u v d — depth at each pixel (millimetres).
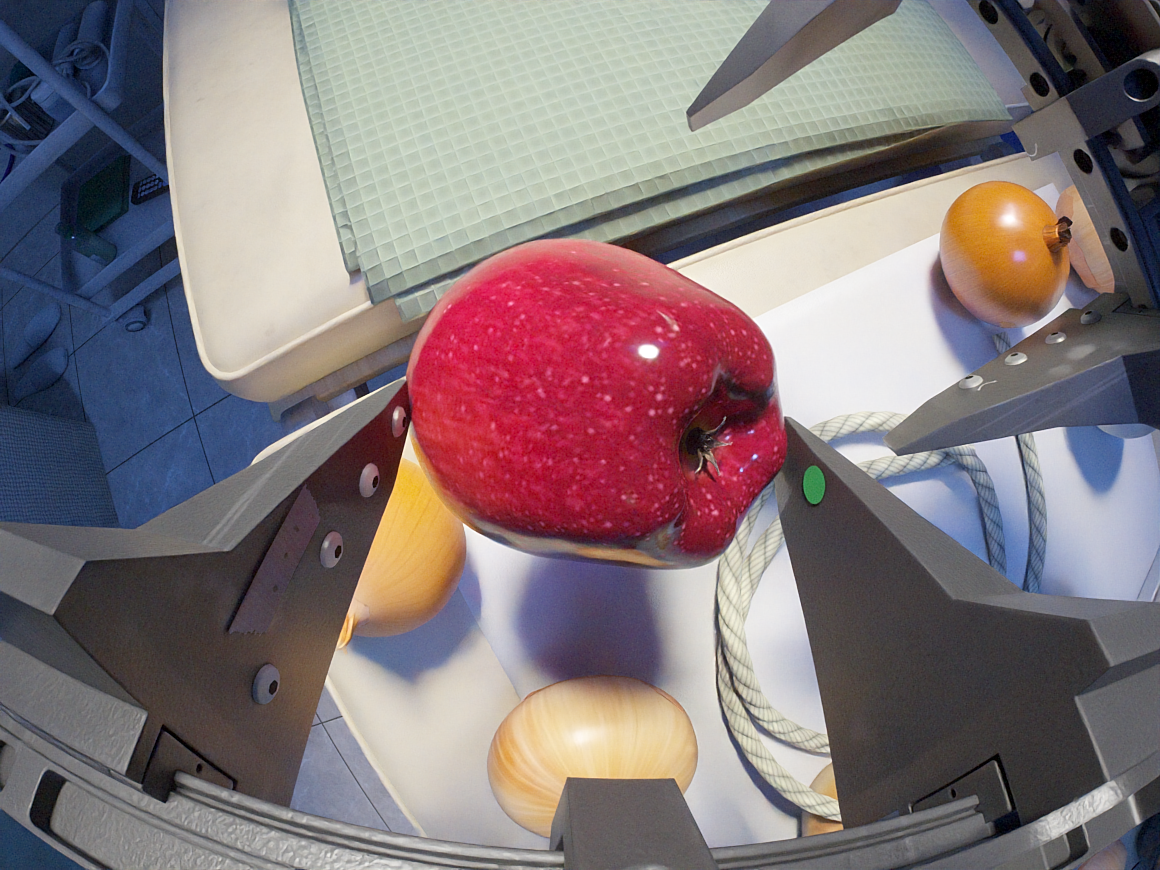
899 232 251
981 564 64
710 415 94
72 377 864
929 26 245
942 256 224
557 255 98
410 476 177
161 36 632
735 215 323
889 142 242
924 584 62
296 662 68
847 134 233
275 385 251
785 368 238
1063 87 65
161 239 727
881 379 241
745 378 87
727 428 97
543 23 222
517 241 215
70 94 347
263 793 57
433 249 213
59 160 640
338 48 214
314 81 212
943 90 237
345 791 847
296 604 68
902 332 244
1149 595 235
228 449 883
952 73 240
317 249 231
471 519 105
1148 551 250
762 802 222
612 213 225
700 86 224
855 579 78
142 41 618
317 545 72
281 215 231
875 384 241
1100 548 246
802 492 95
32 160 389
